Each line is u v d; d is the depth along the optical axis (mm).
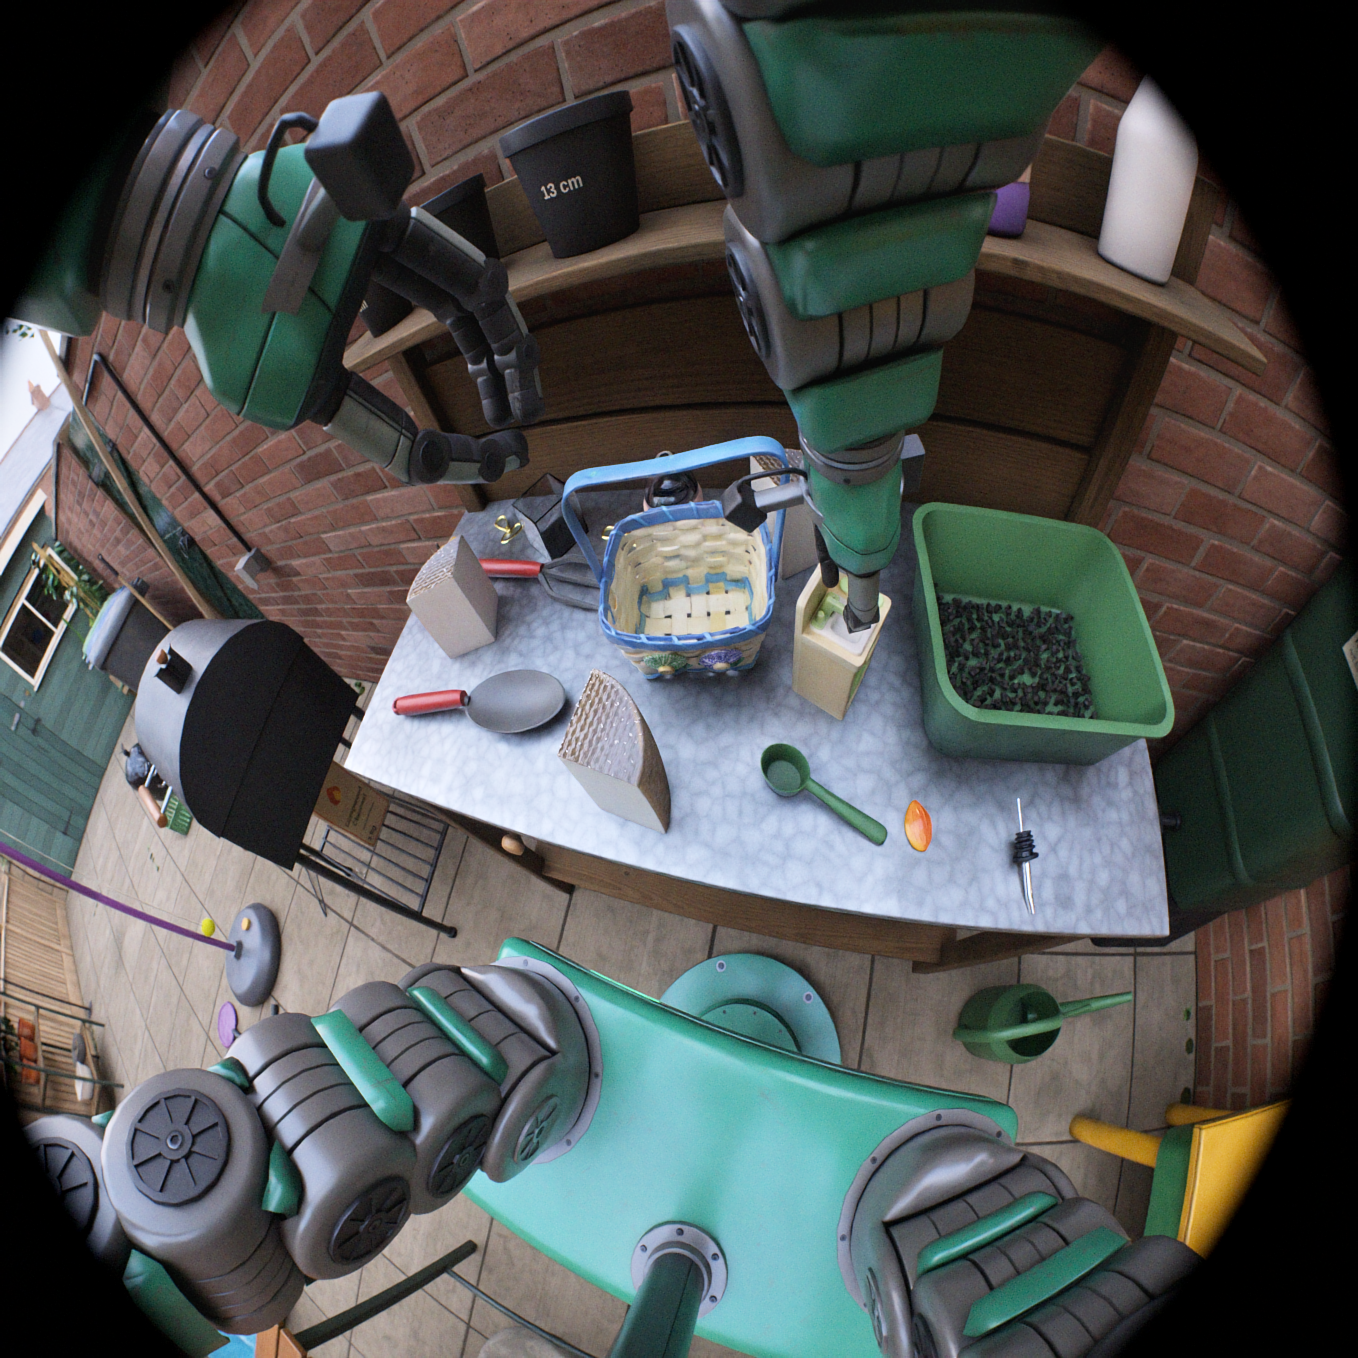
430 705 581
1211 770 509
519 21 235
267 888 1626
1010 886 346
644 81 287
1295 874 285
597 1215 306
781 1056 349
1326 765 210
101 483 1145
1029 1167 183
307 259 84
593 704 404
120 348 561
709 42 52
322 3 170
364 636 1593
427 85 287
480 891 1404
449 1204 957
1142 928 275
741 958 1103
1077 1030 777
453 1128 209
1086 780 358
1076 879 324
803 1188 284
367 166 59
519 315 169
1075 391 351
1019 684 410
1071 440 397
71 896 2290
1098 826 335
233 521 1157
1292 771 287
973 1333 89
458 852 1485
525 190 300
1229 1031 471
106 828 2468
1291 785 287
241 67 196
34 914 1693
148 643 1706
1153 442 350
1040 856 347
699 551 530
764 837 436
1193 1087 538
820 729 470
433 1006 288
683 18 55
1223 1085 426
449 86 292
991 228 219
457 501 889
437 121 326
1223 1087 423
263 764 736
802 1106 317
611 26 240
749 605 548
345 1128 160
